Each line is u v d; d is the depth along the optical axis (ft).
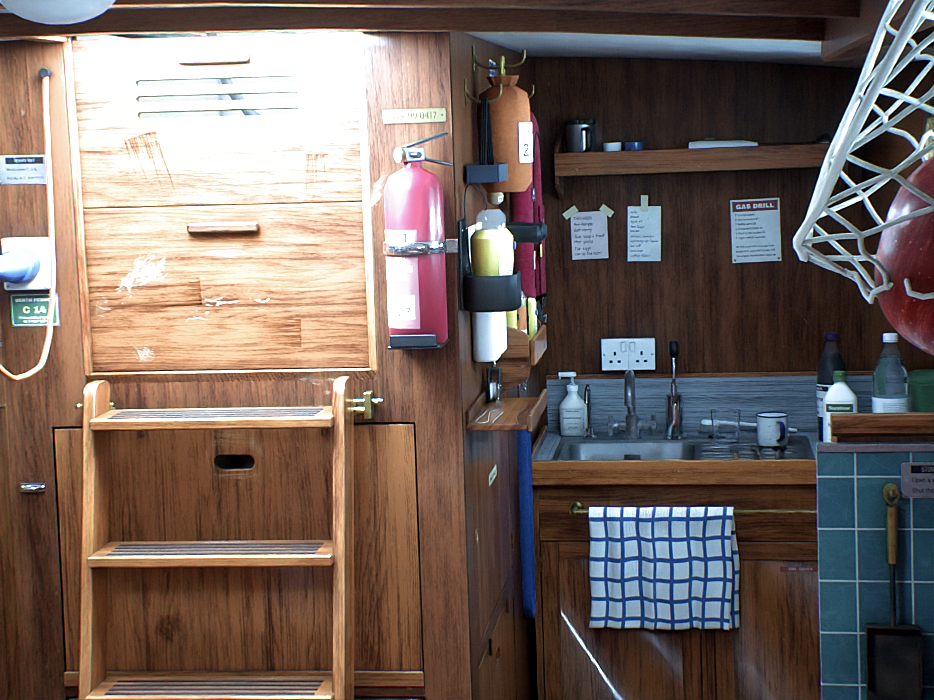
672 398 15.821
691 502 14.634
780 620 14.662
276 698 10.728
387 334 11.216
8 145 11.399
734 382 16.193
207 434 11.457
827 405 14.568
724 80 15.892
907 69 13.700
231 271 11.344
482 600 12.064
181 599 11.611
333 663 10.780
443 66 10.967
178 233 11.360
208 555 10.854
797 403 16.140
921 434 8.340
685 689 14.822
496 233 11.186
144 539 11.597
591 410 16.401
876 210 15.167
